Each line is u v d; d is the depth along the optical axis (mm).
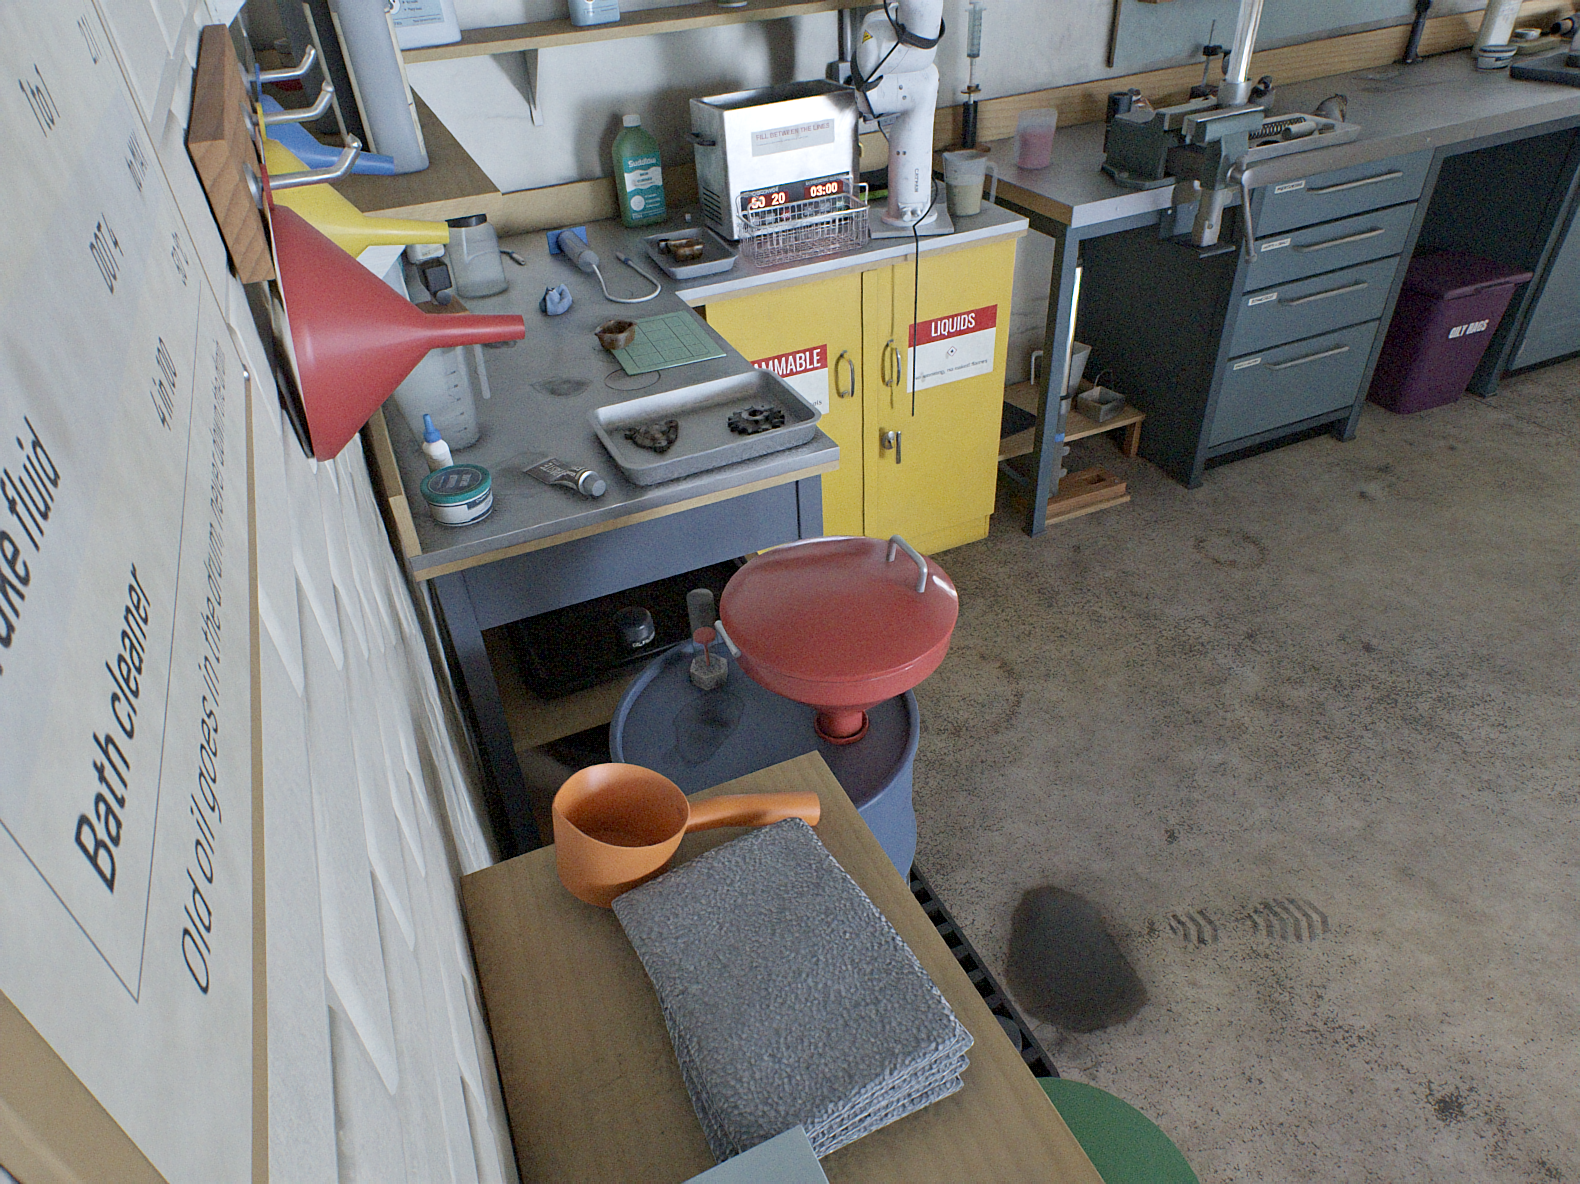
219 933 177
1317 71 3120
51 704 138
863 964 640
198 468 274
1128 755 2163
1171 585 2632
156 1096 134
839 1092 576
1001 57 2730
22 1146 105
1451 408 3292
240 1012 176
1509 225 3123
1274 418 2987
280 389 626
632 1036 659
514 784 1621
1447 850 1927
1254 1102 1574
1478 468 2994
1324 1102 1570
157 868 157
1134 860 1945
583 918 734
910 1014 611
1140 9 2778
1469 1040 1637
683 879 700
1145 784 2095
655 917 677
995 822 2037
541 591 1457
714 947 657
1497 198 3134
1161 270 2863
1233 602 2560
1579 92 2753
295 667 365
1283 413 2990
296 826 288
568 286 2128
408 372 654
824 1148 581
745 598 1146
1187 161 2275
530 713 1634
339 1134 251
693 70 2441
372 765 491
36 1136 106
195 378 309
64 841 129
